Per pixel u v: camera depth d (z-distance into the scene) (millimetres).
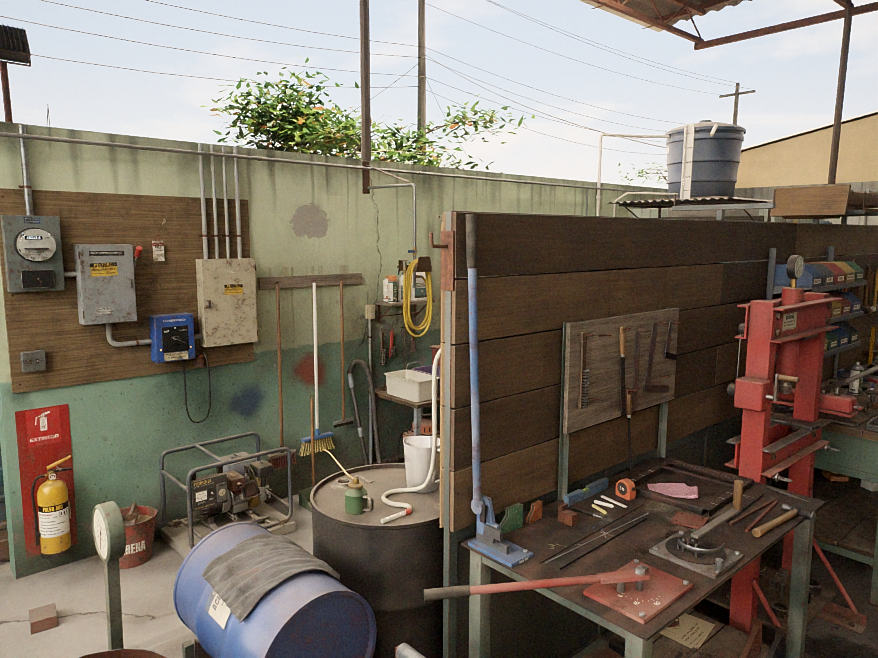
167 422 3925
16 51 3246
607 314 2535
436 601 2233
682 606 1748
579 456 2510
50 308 3436
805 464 3171
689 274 2943
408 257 5042
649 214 6876
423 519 2223
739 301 3428
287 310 4384
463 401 2044
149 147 3608
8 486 3423
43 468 3508
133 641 2962
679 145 6848
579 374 2342
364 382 4885
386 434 5085
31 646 2935
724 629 2708
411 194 4996
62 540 3467
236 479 3788
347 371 4742
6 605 3252
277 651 1781
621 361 2488
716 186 6762
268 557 2021
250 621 1845
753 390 2661
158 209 3743
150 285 3758
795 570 2477
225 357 4108
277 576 1935
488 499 2023
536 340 2257
